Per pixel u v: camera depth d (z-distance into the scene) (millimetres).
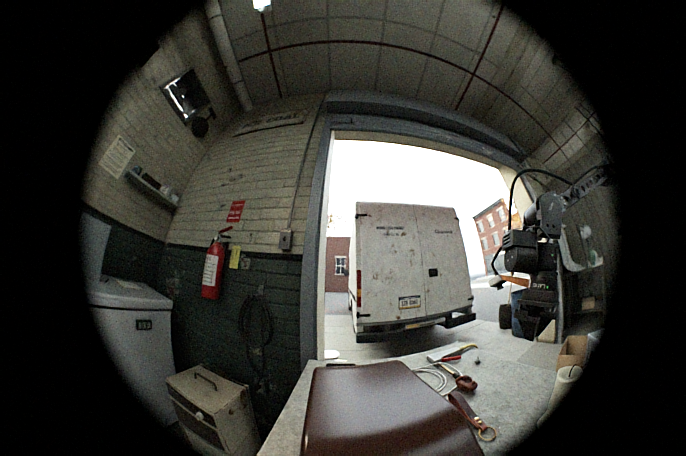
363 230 2040
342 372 139
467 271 1840
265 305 571
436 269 1853
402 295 1726
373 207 2180
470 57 687
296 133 1067
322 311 759
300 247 714
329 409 72
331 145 1117
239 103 1310
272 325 540
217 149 1042
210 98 815
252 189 841
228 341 495
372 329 2817
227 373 414
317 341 564
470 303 1652
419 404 68
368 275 1817
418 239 2015
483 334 1418
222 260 603
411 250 1951
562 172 803
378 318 1617
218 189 844
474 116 1423
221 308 559
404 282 1789
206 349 446
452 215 2193
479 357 252
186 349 406
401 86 1344
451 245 1992
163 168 572
